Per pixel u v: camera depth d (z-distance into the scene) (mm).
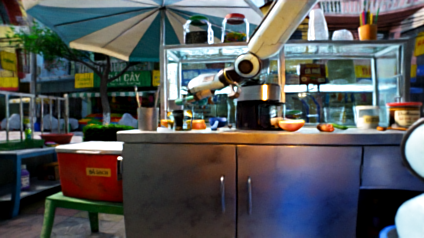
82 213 1744
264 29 521
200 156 709
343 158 652
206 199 708
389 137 627
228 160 697
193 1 2018
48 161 2571
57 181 2180
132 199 742
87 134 2869
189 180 715
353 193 648
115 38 2767
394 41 937
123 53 3166
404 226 289
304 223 669
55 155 2600
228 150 697
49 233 1078
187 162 715
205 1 1958
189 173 715
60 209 1799
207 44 1049
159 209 730
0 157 1705
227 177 699
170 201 724
